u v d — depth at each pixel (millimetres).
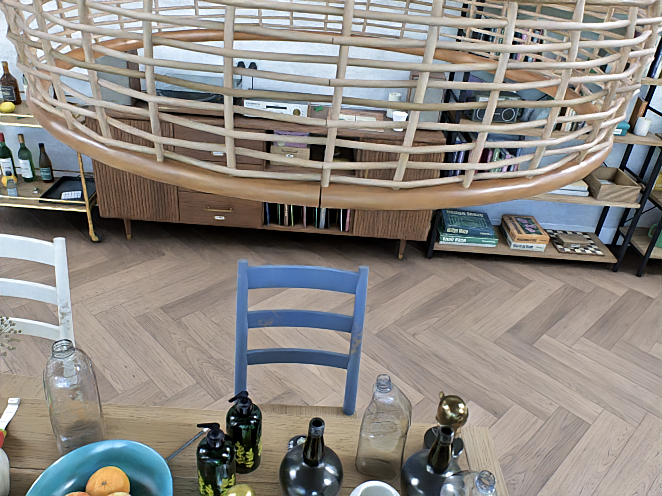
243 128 2830
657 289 3244
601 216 3558
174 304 2755
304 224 3157
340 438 1193
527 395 2397
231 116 216
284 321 1542
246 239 3370
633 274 3373
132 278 2920
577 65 224
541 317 2907
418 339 2669
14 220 3347
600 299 3102
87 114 250
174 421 1198
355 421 1238
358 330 1527
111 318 2623
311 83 203
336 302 2879
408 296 2978
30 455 1096
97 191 3015
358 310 1506
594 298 3106
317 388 2334
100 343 2468
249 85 3183
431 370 2486
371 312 2827
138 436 1156
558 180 268
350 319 1526
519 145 238
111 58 2767
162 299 2783
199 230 3420
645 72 2816
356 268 3182
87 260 3034
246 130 2824
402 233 3133
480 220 3404
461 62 524
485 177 246
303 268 1483
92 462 1036
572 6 2601
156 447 1136
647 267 3463
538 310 2961
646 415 2349
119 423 1181
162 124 2815
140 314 2666
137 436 1156
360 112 3131
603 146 293
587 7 2602
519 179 256
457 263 3321
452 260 3347
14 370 2286
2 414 1178
